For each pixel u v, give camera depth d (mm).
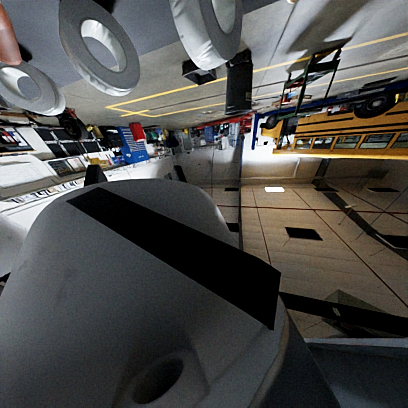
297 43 1671
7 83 174
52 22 128
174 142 11910
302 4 1145
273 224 8386
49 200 4621
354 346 318
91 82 141
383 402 319
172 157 13171
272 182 13022
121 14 128
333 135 5904
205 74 2188
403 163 8653
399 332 1940
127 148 7075
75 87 2128
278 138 7655
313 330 3557
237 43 118
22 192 4038
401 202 8596
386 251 5797
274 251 6344
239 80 1893
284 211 9342
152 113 4561
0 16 98
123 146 6736
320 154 6570
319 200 9908
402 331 1948
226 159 12747
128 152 7219
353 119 5279
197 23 90
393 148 4886
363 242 6412
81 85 2087
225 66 2023
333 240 6708
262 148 11357
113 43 136
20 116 2999
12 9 113
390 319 2077
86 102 2830
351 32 1582
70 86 2078
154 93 2772
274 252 6278
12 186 3841
